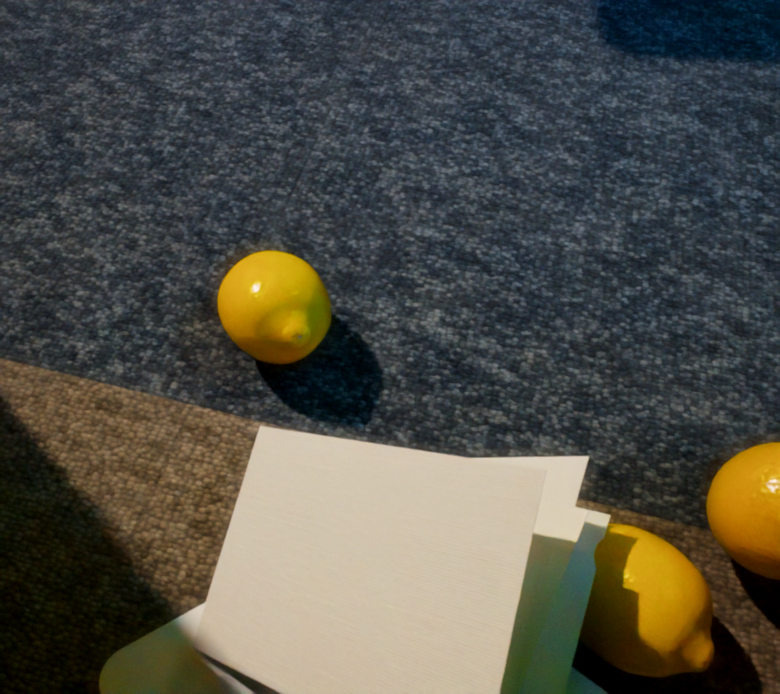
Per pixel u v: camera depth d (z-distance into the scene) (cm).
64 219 46.3
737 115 51.1
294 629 28.1
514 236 45.5
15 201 47.1
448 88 52.7
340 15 57.1
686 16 57.0
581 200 47.0
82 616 33.7
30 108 51.6
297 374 40.4
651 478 37.2
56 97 52.2
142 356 41.0
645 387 39.9
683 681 32.3
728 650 32.9
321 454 30.5
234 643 29.9
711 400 39.5
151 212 46.6
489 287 43.5
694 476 37.3
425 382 40.1
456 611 24.1
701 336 41.6
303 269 37.3
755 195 47.2
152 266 44.3
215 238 45.4
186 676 31.0
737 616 33.7
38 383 40.1
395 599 25.8
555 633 28.4
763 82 52.9
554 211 46.6
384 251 44.9
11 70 53.8
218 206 46.8
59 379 40.2
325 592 27.8
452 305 42.8
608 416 39.0
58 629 33.4
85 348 41.3
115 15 57.2
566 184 47.8
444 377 40.3
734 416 39.0
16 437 38.4
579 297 43.1
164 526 35.9
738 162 48.8
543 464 29.4
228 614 30.7
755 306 42.7
